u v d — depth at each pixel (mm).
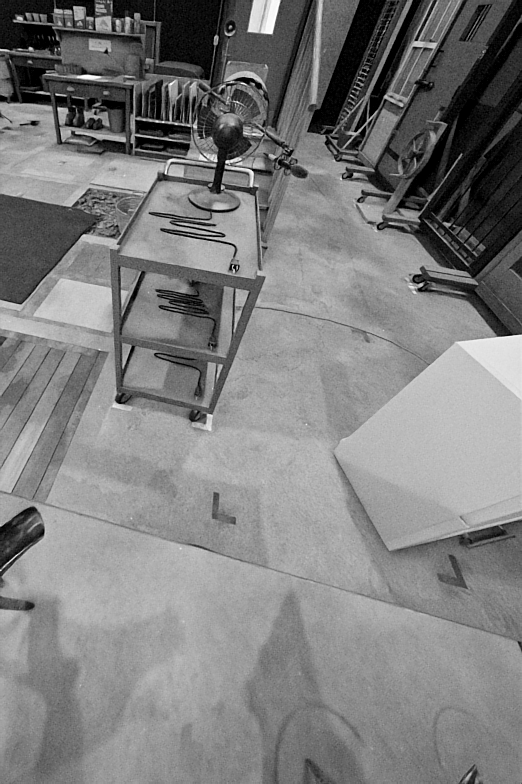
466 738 307
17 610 323
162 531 1099
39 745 288
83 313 1877
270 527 1129
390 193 3310
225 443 1347
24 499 432
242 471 1266
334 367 1698
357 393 1583
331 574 1042
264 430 1403
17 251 2301
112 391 1498
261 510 1168
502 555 1113
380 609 372
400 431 1024
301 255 2537
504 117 2251
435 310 2123
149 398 1355
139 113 3955
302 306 2061
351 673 333
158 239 991
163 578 380
